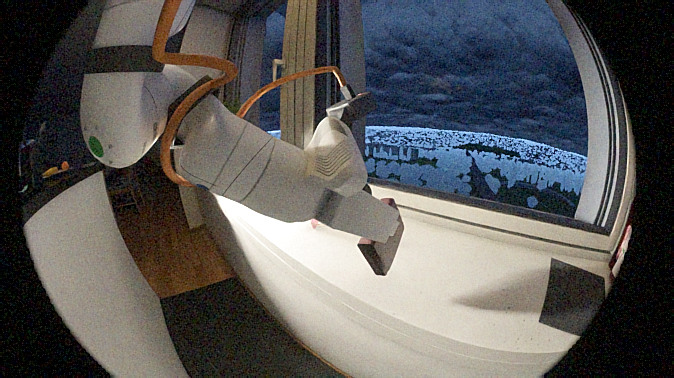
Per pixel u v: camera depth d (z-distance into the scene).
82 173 0.248
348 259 0.345
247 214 0.545
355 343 0.306
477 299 0.188
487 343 0.098
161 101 0.090
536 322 0.077
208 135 0.106
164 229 1.467
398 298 0.232
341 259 0.345
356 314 0.251
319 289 0.310
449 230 0.428
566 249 0.170
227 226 0.803
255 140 0.128
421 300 0.220
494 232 0.345
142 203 2.043
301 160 0.151
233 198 0.135
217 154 0.110
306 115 0.753
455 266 0.285
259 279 0.652
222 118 0.116
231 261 1.016
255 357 0.468
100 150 0.058
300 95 0.755
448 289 0.230
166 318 0.526
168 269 0.933
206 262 1.119
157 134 0.099
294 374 0.402
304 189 0.147
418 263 0.315
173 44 1.583
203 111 0.116
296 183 0.143
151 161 3.726
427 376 0.166
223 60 0.077
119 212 1.601
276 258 0.410
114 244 0.409
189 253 1.183
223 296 0.832
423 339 0.163
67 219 0.133
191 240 1.372
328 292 0.291
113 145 0.062
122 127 0.062
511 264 0.239
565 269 0.129
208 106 0.117
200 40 1.174
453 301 0.201
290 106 0.815
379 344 0.252
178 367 0.232
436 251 0.346
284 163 0.139
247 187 0.128
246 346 0.523
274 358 0.481
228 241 0.887
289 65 0.772
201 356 0.381
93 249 0.230
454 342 0.129
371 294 0.248
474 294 0.201
